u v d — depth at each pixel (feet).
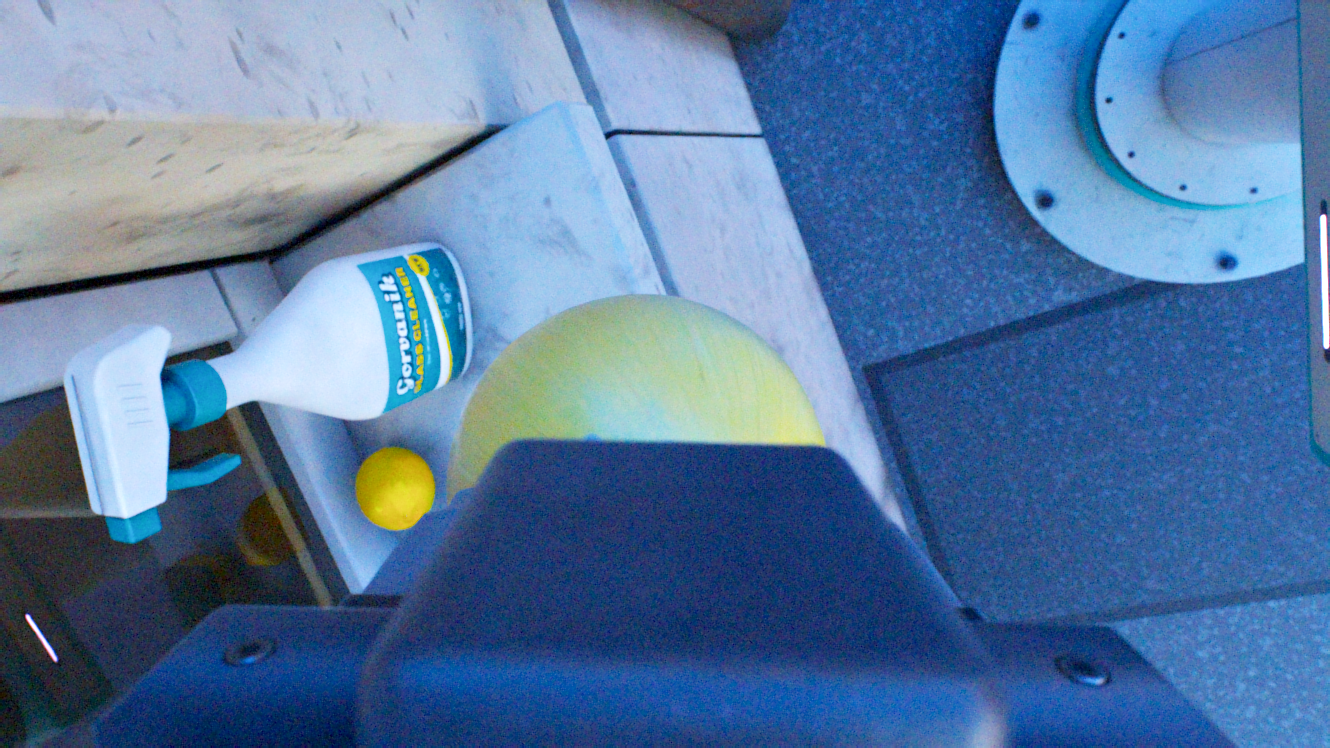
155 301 1.756
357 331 1.524
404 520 1.887
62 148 0.995
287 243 2.078
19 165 0.994
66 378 1.121
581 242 1.719
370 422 2.100
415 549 0.351
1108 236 3.535
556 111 1.654
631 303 0.537
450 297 1.784
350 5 1.442
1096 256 3.575
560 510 0.169
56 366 1.537
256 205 1.605
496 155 1.735
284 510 2.058
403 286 1.640
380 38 1.493
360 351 1.534
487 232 1.800
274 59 1.234
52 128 0.933
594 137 1.735
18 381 1.472
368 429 2.110
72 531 5.691
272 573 5.469
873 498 0.184
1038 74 3.457
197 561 6.423
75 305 1.602
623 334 0.501
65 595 5.535
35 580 5.405
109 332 1.646
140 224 1.423
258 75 1.195
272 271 2.075
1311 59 1.296
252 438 2.025
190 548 6.403
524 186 1.731
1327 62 1.244
